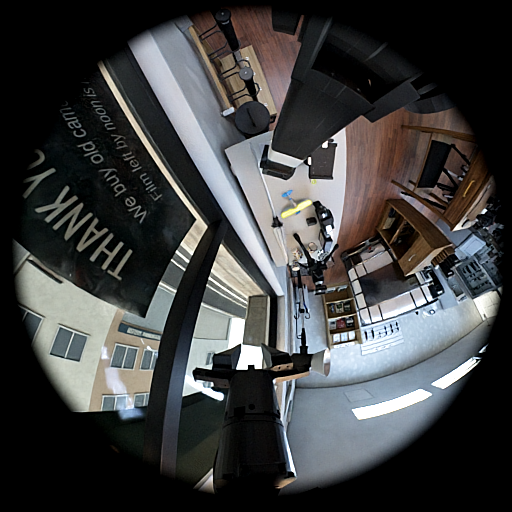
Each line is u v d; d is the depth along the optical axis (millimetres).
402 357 884
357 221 1160
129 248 138
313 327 2357
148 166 164
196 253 323
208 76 181
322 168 212
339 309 2329
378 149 508
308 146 91
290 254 651
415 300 559
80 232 57
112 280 101
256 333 2892
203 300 6008
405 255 667
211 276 3031
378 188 778
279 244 542
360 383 1036
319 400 940
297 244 582
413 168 453
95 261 78
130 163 122
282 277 1125
